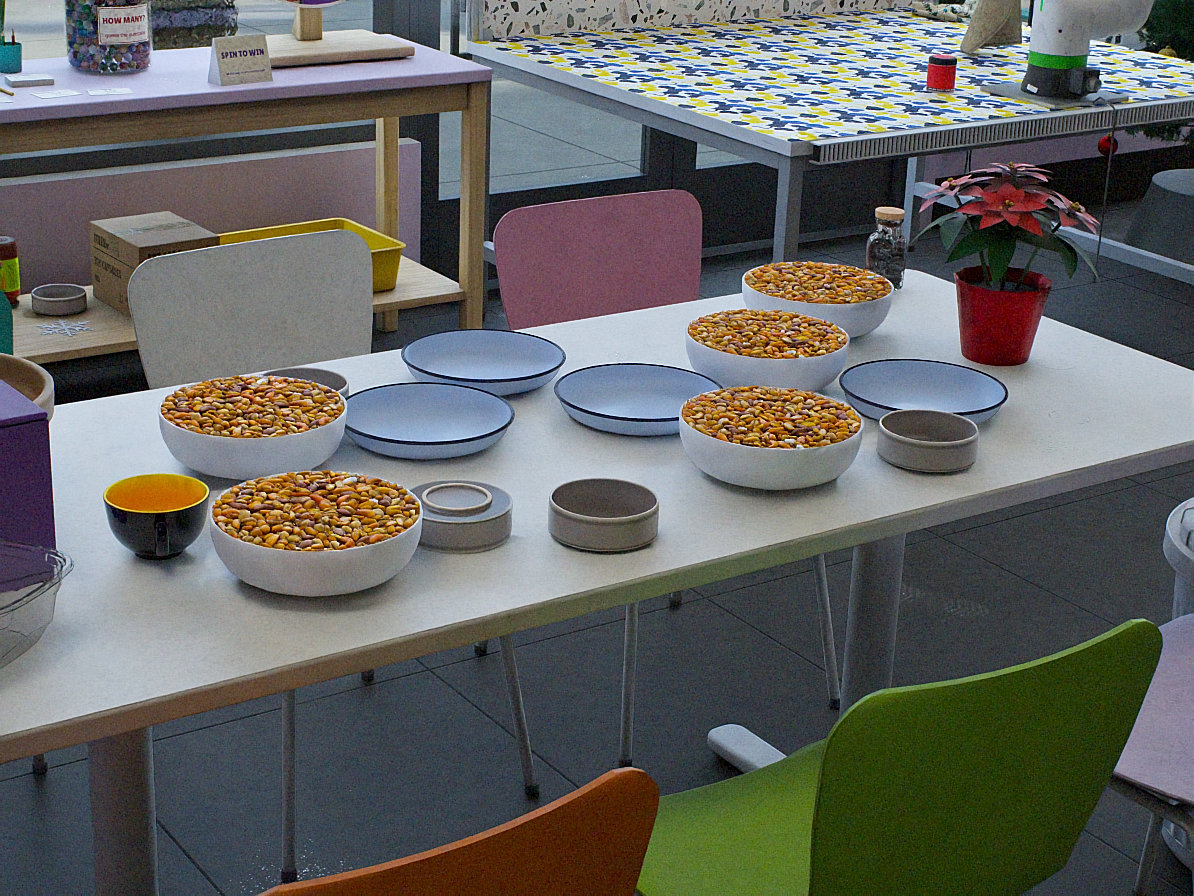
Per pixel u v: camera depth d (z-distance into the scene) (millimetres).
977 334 2901
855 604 2982
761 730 3458
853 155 4361
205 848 3054
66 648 1987
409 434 2563
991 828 2017
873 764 1880
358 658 2014
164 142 5158
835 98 4748
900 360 2814
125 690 1912
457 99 4830
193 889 2952
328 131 5387
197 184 5149
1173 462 2643
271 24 9762
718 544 2283
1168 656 2743
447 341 2856
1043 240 2813
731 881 2208
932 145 4482
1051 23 4765
